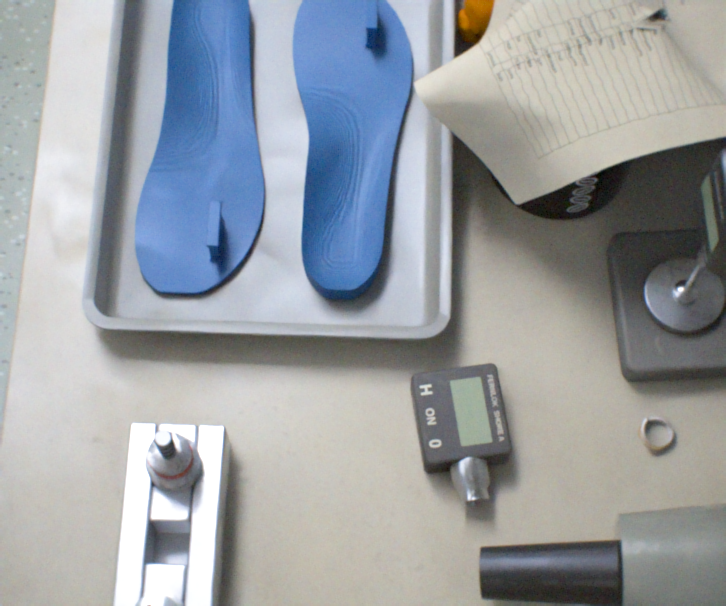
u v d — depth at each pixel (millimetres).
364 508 921
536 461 933
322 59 1032
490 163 924
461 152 1015
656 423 943
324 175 985
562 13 897
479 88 891
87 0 1058
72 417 943
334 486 927
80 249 986
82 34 1048
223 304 970
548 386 952
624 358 940
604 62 886
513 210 998
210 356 958
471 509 922
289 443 937
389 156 998
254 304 970
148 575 865
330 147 995
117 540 913
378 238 971
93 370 954
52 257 984
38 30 1977
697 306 941
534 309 972
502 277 980
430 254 980
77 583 903
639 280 956
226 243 980
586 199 966
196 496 883
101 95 1029
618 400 949
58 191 1002
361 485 927
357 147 1005
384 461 933
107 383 951
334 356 959
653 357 936
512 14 971
